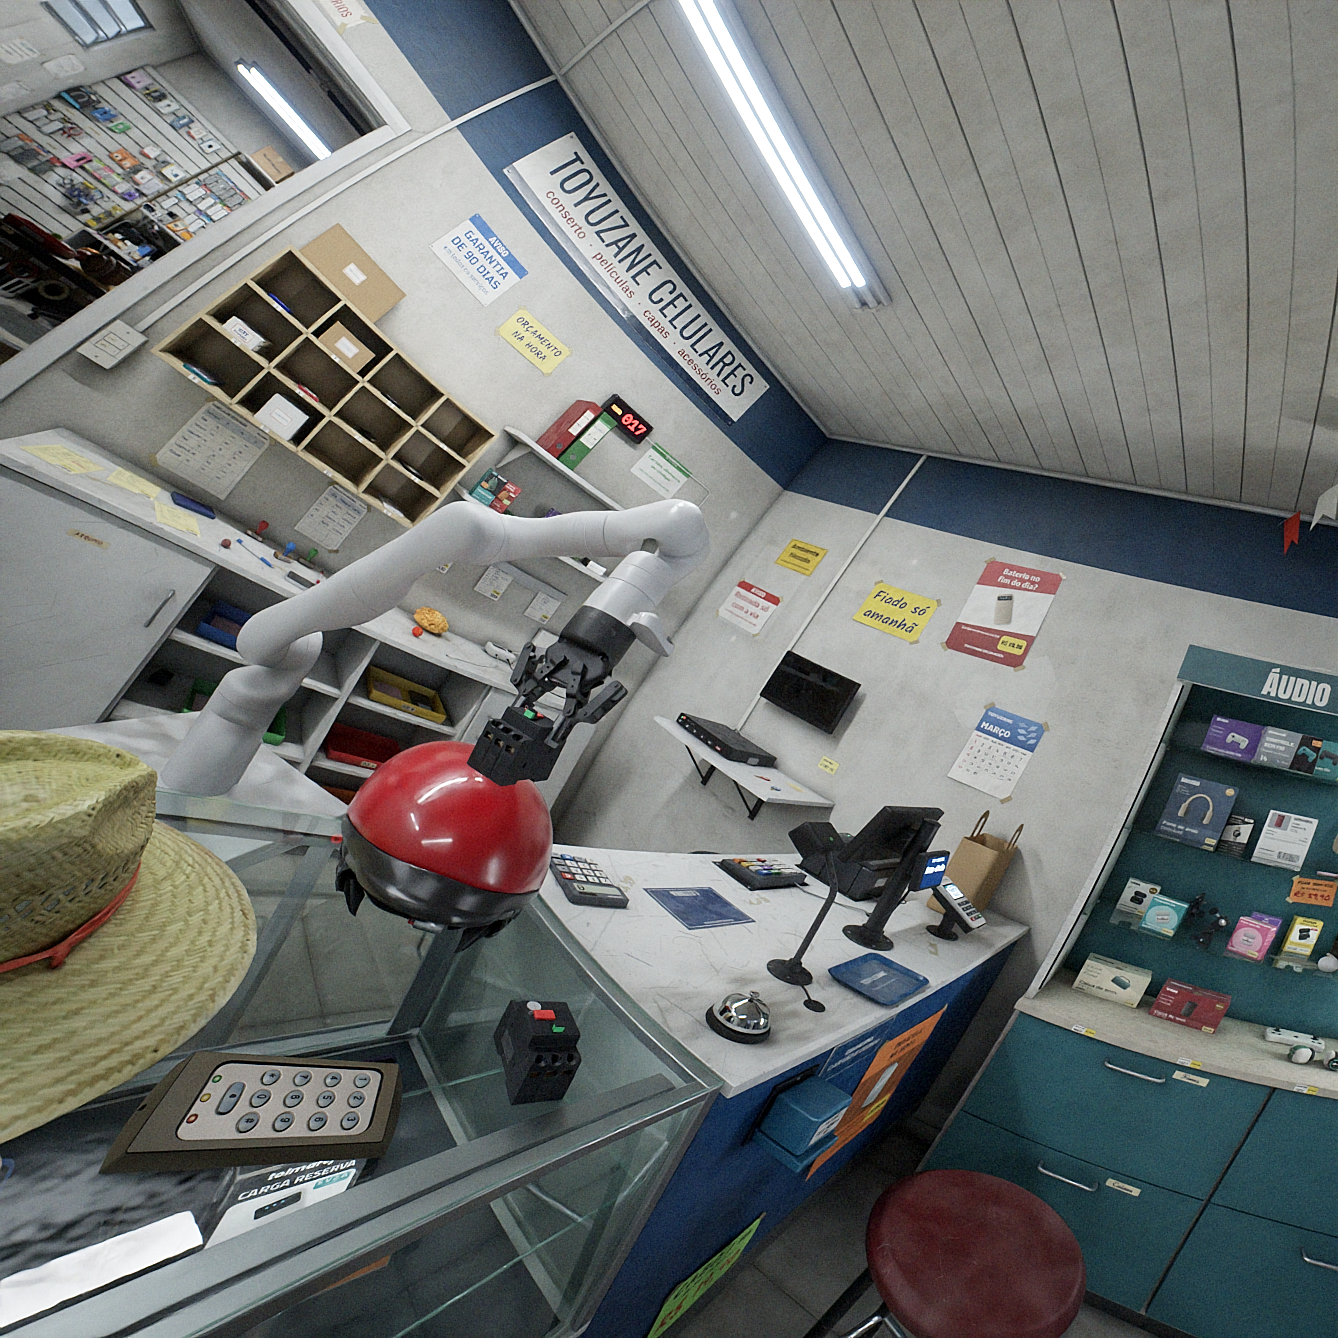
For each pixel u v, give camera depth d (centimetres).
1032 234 128.3
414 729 105.3
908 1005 60.4
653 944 46.3
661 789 163.1
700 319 196.9
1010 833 140.8
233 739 24.3
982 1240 22.4
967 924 94.6
